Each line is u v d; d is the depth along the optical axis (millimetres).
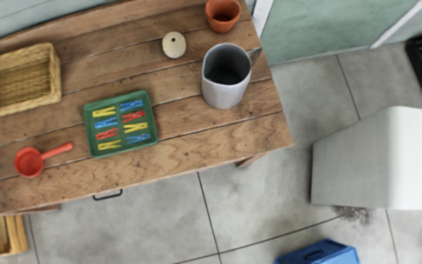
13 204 883
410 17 1578
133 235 1690
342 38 1713
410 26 1724
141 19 1025
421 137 941
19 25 881
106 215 1710
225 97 840
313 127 1845
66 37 998
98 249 1666
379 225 1723
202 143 939
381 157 1010
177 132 945
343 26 1543
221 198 1746
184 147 935
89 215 1706
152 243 1684
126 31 1014
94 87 970
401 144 935
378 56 1964
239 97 896
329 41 1720
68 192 898
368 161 1096
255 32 1023
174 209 1727
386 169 968
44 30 915
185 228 1706
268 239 1704
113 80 976
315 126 1846
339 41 1752
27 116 945
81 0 874
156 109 958
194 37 1013
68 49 998
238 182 1767
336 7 1313
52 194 895
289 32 1488
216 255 1677
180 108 961
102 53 1003
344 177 1295
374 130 1072
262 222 1721
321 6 1280
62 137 933
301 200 1751
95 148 924
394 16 1524
